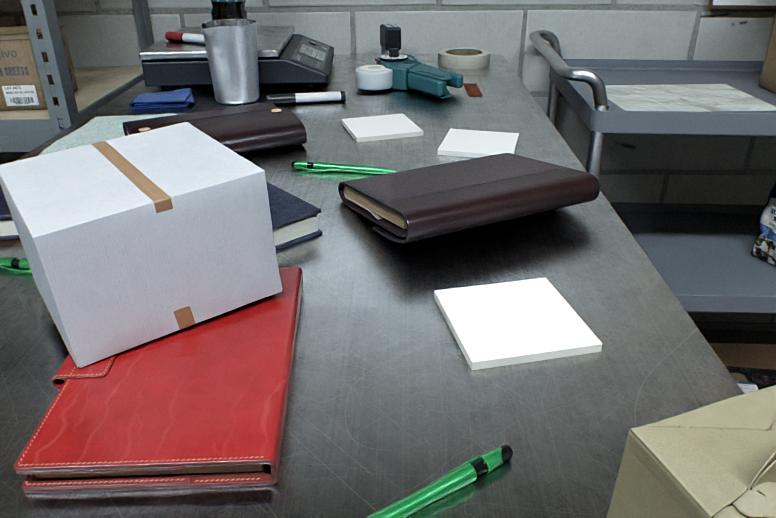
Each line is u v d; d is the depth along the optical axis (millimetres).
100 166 468
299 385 439
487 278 566
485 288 538
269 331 462
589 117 1109
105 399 397
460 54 1421
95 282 405
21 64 1132
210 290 459
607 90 1296
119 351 434
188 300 451
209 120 883
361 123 970
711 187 1654
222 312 472
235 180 438
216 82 1085
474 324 490
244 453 356
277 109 921
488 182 657
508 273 574
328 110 1064
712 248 1455
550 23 1473
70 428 374
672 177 1644
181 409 388
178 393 402
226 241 451
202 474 364
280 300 499
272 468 355
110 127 990
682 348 472
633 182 1653
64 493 356
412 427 402
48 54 1065
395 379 444
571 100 1249
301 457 380
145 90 1208
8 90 1152
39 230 380
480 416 410
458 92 1166
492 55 1476
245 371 421
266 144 864
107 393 402
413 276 571
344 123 975
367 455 381
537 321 493
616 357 463
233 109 961
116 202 410
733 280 1326
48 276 386
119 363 429
